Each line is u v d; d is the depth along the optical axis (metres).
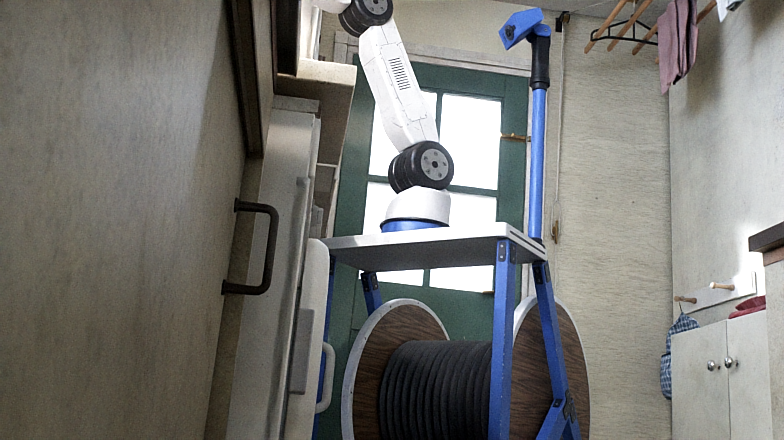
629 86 3.611
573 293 3.290
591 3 3.593
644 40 3.343
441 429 1.867
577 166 3.459
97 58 0.279
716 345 2.253
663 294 3.346
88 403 0.322
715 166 3.123
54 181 0.249
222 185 0.868
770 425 1.953
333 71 1.183
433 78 3.483
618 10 3.095
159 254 0.440
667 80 3.029
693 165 3.308
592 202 3.420
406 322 2.124
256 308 1.084
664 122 3.584
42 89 0.228
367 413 1.933
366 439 1.919
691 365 2.382
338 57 3.428
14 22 0.202
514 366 1.728
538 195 1.857
